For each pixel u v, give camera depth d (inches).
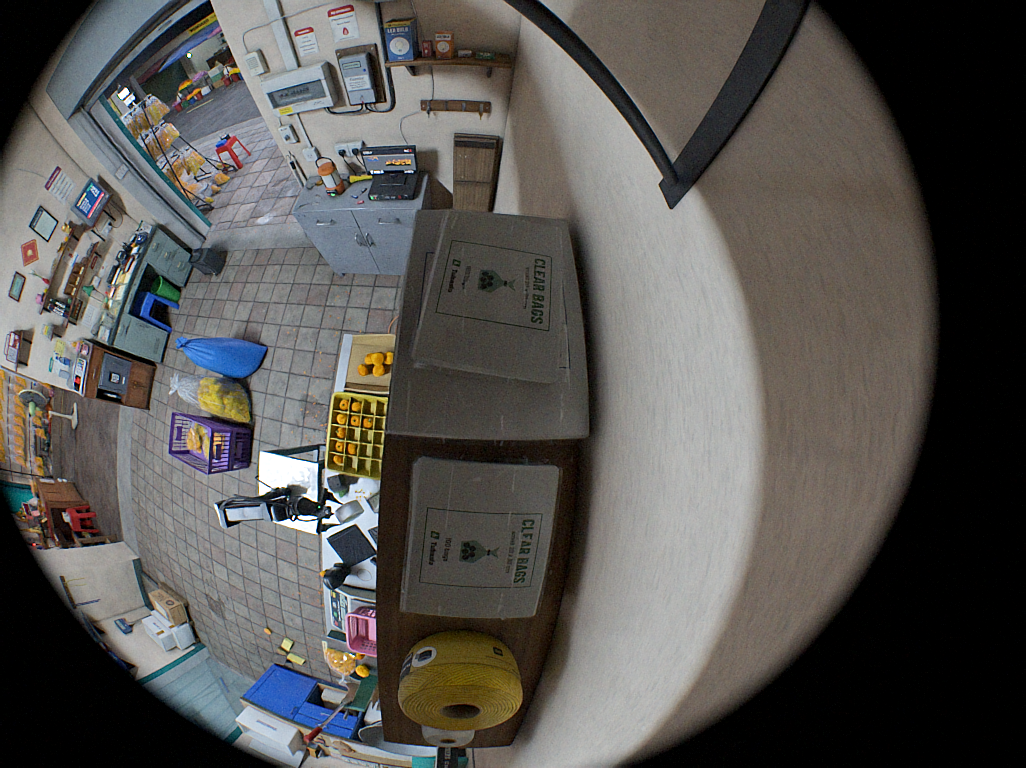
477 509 9.70
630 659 3.09
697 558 3.52
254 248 93.27
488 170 54.21
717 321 5.03
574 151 14.52
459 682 4.61
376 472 38.76
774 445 2.74
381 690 6.00
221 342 63.62
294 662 33.99
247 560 52.32
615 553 6.96
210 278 88.83
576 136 13.94
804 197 2.11
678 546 4.36
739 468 3.49
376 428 41.45
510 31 27.94
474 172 54.97
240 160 118.28
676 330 6.68
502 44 30.43
